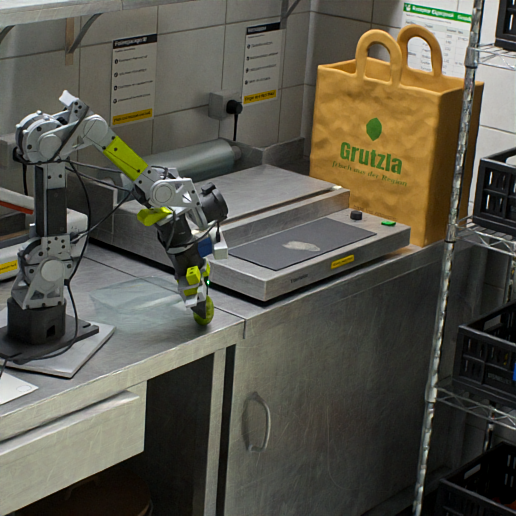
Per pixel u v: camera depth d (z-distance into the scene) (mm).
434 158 3058
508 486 3508
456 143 3036
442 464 3601
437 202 3130
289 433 2961
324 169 3272
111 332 2549
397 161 3125
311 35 3697
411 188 3114
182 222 2515
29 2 2558
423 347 3356
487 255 3470
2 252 2773
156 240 2894
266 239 2930
